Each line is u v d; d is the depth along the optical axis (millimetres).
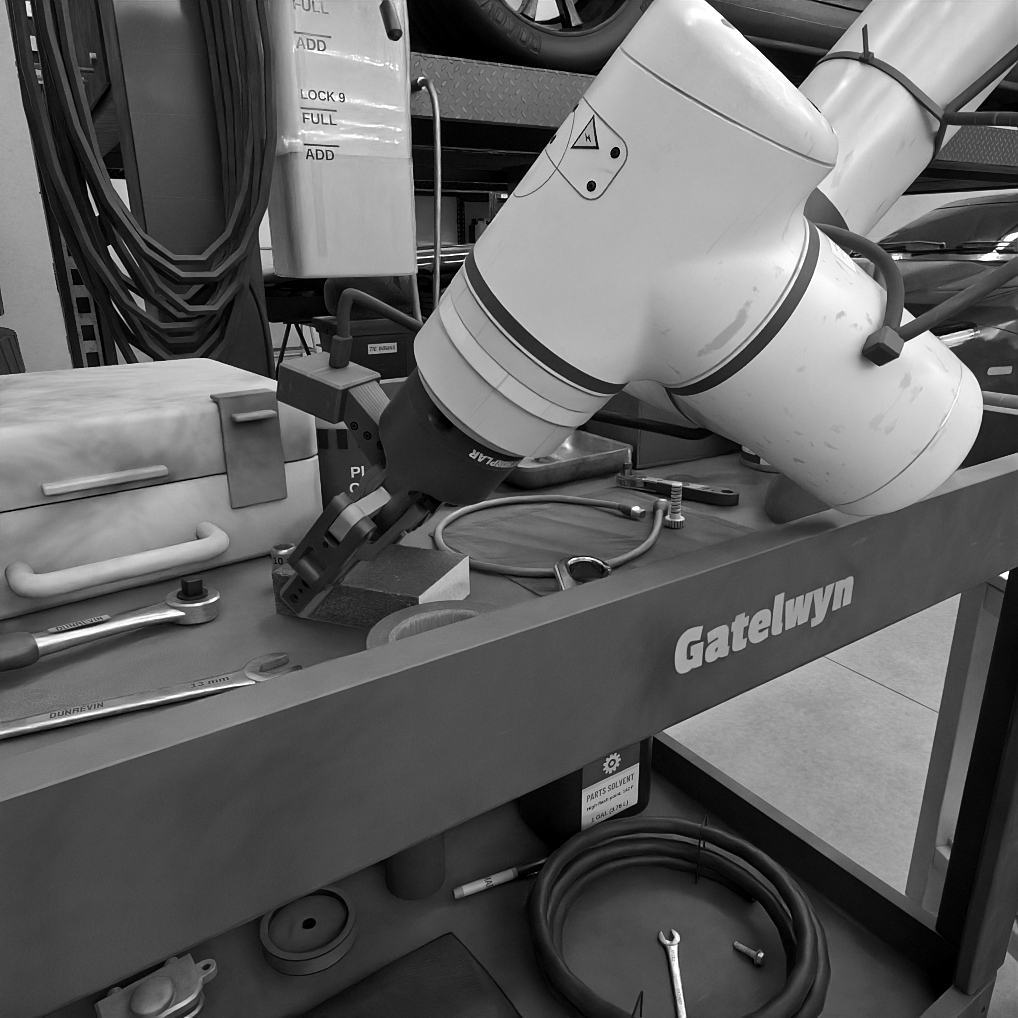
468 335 355
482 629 320
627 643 359
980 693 996
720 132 287
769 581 410
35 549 469
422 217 6961
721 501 665
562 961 840
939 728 1042
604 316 332
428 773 312
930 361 369
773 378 349
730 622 400
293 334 6628
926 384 366
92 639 427
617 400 782
